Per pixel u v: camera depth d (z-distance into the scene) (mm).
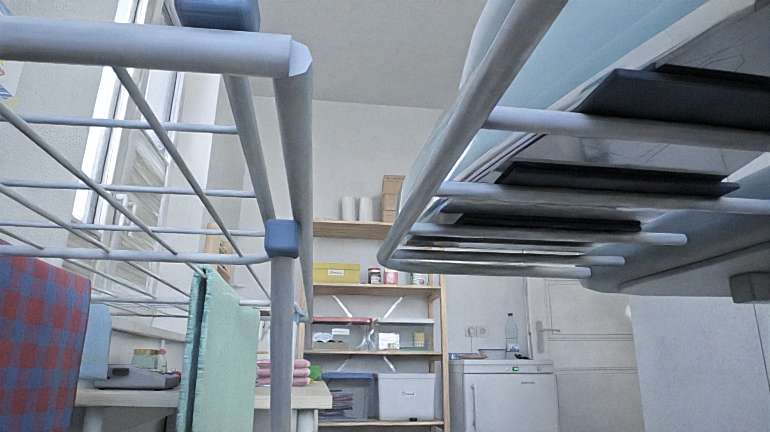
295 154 210
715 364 1262
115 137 1705
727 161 159
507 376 2770
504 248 281
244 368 808
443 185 169
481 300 3495
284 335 336
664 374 1454
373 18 2886
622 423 3229
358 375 2881
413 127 3836
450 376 3024
